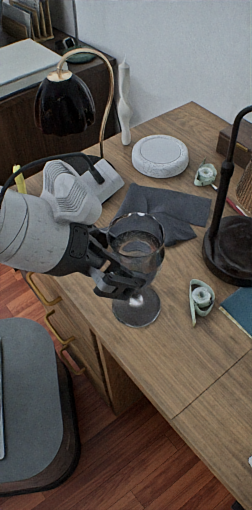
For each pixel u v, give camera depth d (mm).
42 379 999
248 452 491
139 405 1247
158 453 1152
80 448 1142
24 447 890
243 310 625
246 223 706
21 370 1013
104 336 600
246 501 452
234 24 771
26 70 1033
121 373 951
